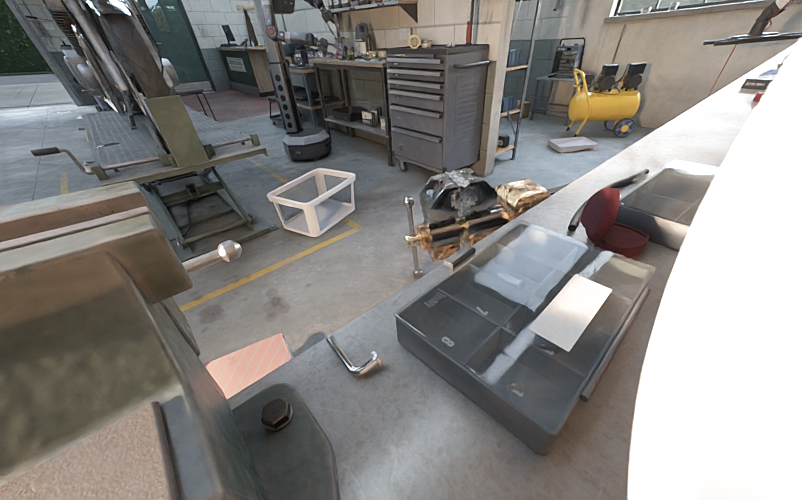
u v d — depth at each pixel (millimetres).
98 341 135
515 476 195
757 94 894
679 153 624
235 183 3018
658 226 374
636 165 588
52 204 173
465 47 2147
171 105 1445
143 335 142
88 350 133
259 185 2949
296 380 256
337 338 290
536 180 2749
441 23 2540
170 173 1554
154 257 152
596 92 3418
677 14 3305
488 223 1588
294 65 3757
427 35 2685
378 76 3355
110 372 134
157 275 157
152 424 122
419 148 2665
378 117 3422
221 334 1486
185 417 128
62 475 111
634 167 580
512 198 1558
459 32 2457
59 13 1631
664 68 3543
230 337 1469
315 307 1605
